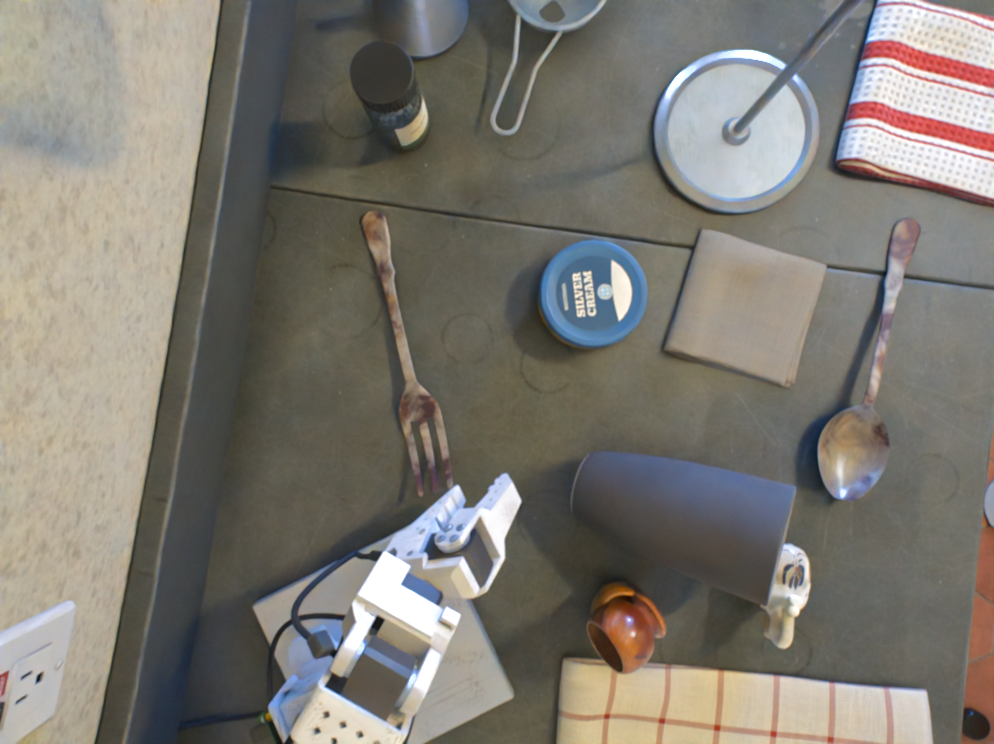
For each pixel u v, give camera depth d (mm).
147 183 445
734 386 581
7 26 321
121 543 480
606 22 593
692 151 582
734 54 580
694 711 567
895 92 579
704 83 584
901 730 562
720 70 584
